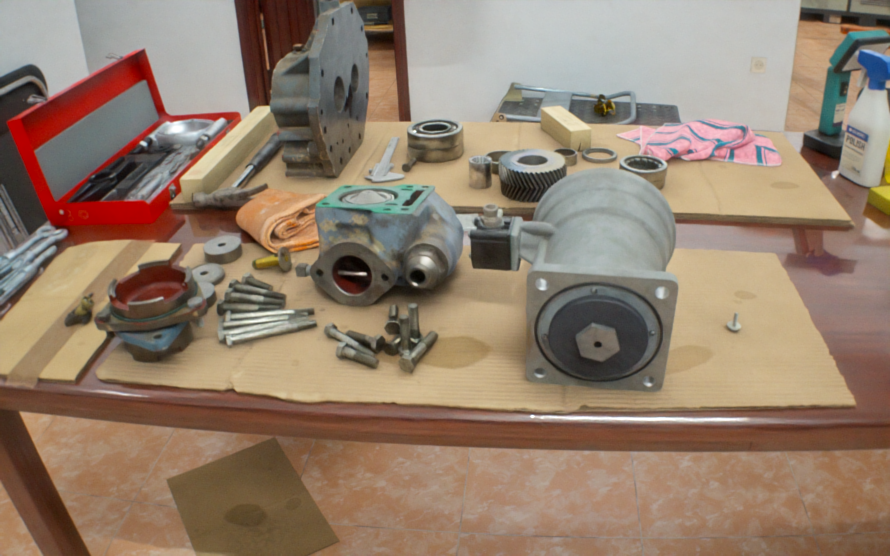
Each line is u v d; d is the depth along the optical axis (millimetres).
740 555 1433
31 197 2101
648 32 3463
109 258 1093
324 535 1535
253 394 801
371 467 1723
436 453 1760
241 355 866
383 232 915
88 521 1561
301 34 4319
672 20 3417
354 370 832
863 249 1046
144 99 1574
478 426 770
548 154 1227
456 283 993
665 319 718
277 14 3916
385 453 1765
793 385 772
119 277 1037
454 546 1507
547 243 843
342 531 1550
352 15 1354
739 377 790
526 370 793
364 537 1534
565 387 794
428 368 831
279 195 1180
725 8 3352
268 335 889
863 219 1137
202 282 985
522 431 767
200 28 3664
